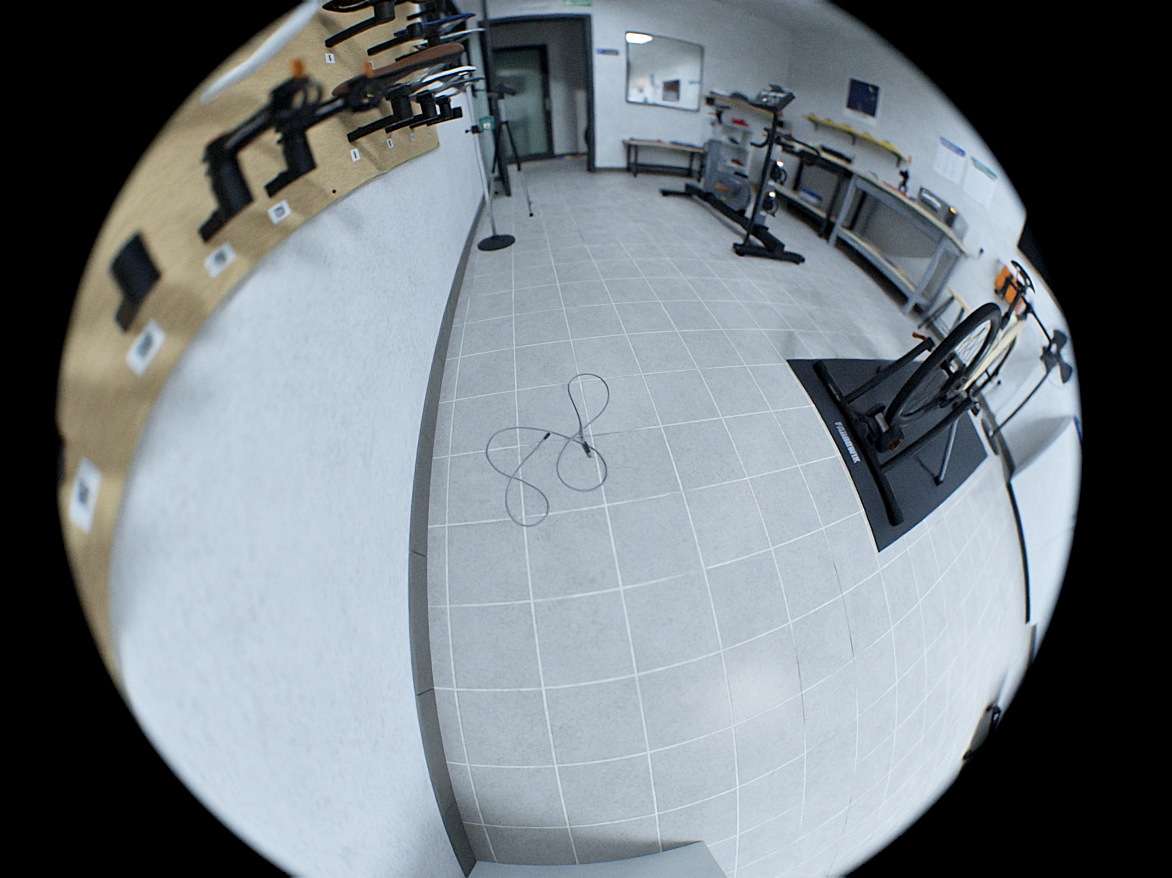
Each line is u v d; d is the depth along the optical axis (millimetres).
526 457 817
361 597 413
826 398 884
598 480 780
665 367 974
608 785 388
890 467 650
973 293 653
